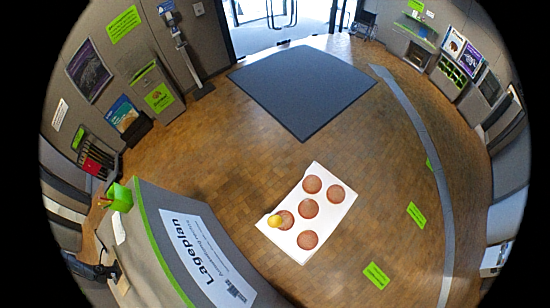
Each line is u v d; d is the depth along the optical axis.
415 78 2.002
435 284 0.448
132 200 0.326
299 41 2.420
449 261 0.525
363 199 1.045
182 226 0.520
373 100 1.568
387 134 1.328
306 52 2.132
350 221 0.973
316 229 0.626
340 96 1.574
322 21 3.543
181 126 1.458
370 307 0.566
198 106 1.593
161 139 1.389
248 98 1.593
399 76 1.939
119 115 0.977
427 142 1.271
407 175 1.106
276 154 1.254
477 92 0.852
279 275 0.805
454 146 1.229
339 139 1.308
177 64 1.320
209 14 1.078
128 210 0.304
